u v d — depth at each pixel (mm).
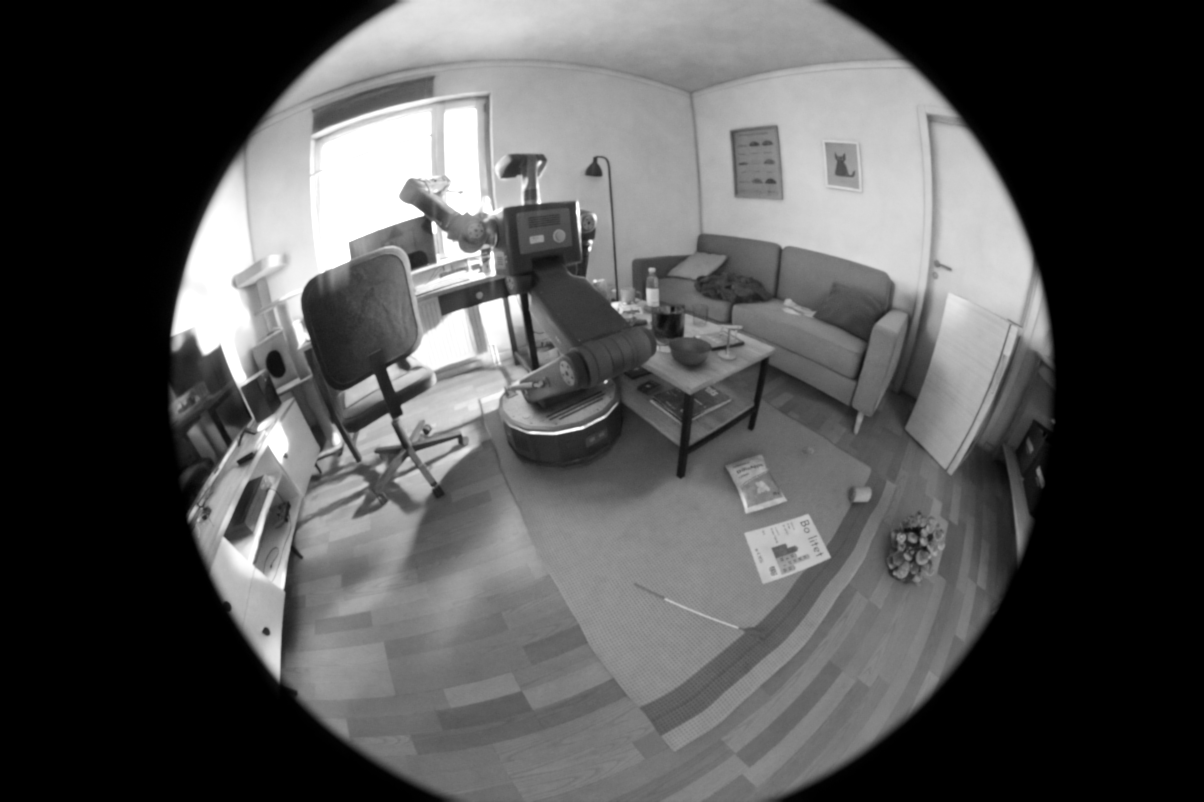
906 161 745
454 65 907
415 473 1191
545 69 1241
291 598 444
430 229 1289
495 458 1292
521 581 782
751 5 421
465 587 738
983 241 528
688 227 2580
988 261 545
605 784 214
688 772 227
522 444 1128
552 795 174
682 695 438
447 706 362
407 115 971
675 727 354
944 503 661
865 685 275
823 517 852
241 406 574
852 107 820
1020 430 479
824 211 1515
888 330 881
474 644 566
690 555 838
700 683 462
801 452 1166
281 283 981
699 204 2520
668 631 620
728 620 619
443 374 2005
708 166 2210
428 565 788
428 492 1095
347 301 628
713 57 1093
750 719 331
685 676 489
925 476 832
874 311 1174
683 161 2211
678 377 960
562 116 1547
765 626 571
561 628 646
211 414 355
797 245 1859
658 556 849
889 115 635
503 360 2214
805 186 1541
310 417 1441
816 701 307
